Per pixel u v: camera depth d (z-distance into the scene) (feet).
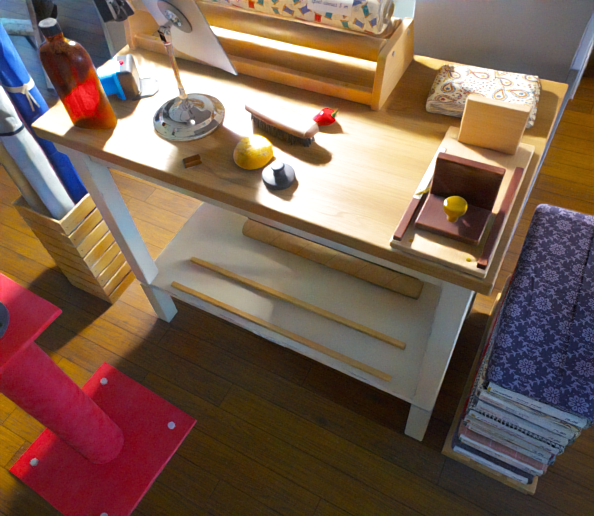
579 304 3.498
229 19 3.569
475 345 5.172
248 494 4.520
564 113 7.102
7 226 6.734
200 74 3.804
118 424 4.960
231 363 5.284
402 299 4.723
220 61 3.237
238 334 5.479
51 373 3.666
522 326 3.447
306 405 4.950
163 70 3.875
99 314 5.787
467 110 2.884
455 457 4.317
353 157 3.136
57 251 5.397
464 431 3.965
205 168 3.192
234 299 4.882
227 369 5.247
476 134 2.969
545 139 3.082
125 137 3.440
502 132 2.881
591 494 4.309
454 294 2.844
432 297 4.708
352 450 4.664
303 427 4.826
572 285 3.591
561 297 3.545
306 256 4.998
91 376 5.336
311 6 3.240
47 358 3.659
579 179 6.367
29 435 5.020
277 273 5.020
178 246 5.335
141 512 4.512
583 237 3.829
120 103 3.672
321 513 4.380
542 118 3.193
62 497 4.610
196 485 4.603
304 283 4.922
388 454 4.618
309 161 3.149
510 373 3.262
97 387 5.211
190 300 4.919
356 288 4.837
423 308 4.648
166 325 5.624
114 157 3.370
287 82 3.604
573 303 3.512
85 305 5.878
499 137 2.913
